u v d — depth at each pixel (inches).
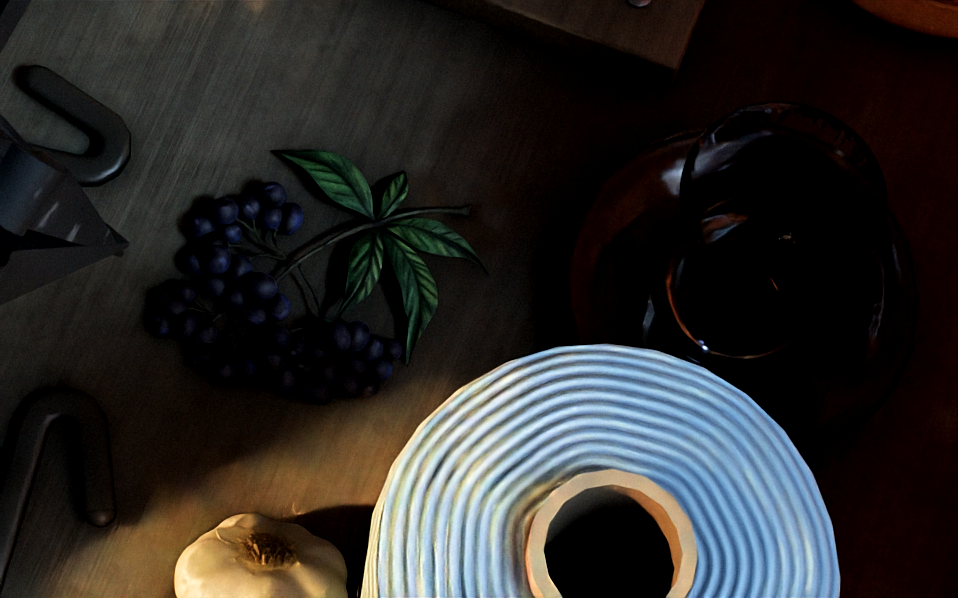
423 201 30.98
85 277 30.44
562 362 22.97
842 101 31.75
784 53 31.93
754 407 23.02
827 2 32.20
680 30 31.18
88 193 30.80
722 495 22.60
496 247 30.85
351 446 29.92
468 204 31.02
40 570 29.23
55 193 25.14
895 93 31.83
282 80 31.44
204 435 29.87
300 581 27.99
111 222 30.69
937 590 29.72
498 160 31.24
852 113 31.71
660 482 22.61
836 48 31.99
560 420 22.75
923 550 29.87
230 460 29.78
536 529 22.08
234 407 30.00
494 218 30.98
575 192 31.15
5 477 29.31
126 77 31.34
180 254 30.60
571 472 22.59
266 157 31.09
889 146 31.58
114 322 30.27
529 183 31.16
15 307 30.27
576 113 31.51
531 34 31.57
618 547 24.13
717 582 22.33
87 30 31.52
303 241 30.75
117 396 29.97
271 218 30.45
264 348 29.85
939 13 31.59
